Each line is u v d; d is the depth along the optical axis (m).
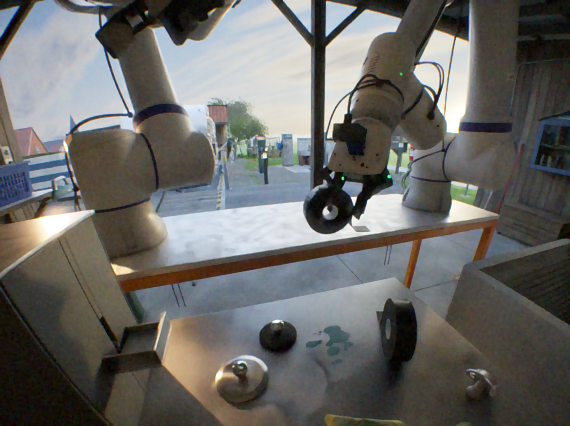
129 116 0.534
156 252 0.529
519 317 0.424
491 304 0.487
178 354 0.314
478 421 0.224
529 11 1.617
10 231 0.160
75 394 0.145
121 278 0.443
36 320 0.123
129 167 0.477
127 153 0.469
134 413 0.218
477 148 0.616
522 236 2.710
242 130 17.434
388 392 0.266
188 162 0.579
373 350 0.325
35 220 0.186
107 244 0.492
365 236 0.622
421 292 1.858
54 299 0.144
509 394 0.247
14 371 0.120
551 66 2.164
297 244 0.567
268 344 0.328
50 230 0.158
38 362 0.124
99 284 0.207
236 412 0.245
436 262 2.309
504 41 0.457
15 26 1.161
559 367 0.347
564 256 0.708
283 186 5.826
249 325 0.371
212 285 1.953
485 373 0.253
